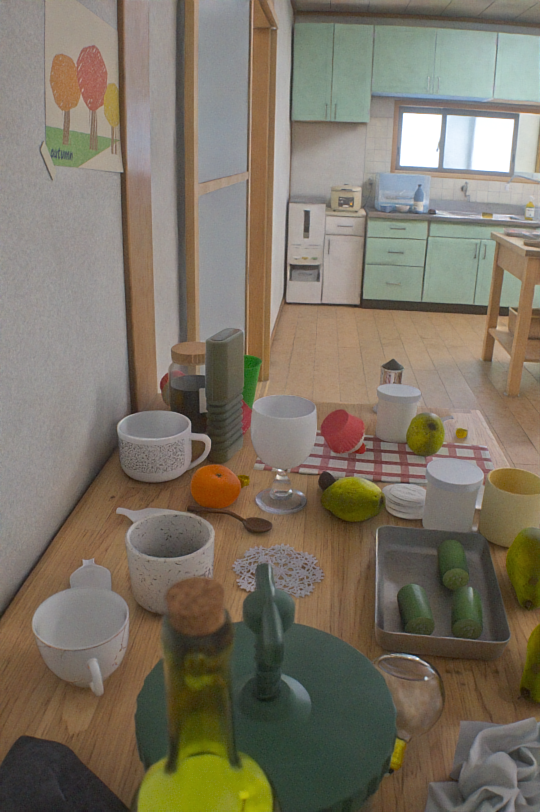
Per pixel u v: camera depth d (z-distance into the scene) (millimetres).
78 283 868
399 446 1078
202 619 232
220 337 959
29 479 746
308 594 716
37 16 664
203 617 231
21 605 684
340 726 415
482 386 3808
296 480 968
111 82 925
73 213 831
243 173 2243
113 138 959
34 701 560
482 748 479
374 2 4768
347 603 705
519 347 3553
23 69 649
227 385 968
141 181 1092
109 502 896
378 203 5326
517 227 5159
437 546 794
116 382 1066
